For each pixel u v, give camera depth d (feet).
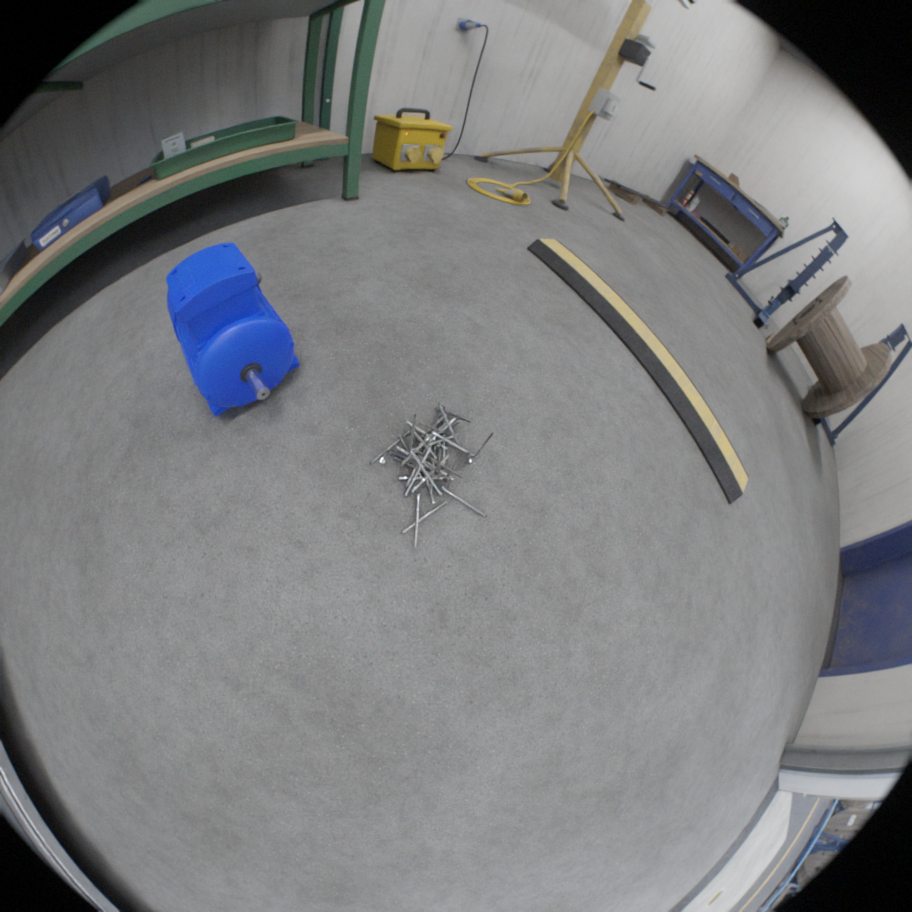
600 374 1.985
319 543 1.252
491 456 1.560
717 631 1.453
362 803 0.837
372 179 2.665
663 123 3.392
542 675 1.211
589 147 4.237
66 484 0.976
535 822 0.876
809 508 2.445
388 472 1.426
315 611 1.147
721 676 1.331
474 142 3.613
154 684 0.820
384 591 1.236
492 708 1.121
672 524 1.663
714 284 4.430
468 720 1.084
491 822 0.865
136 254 1.681
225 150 1.306
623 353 2.164
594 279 2.325
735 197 4.351
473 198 2.819
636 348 2.157
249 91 1.356
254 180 2.422
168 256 1.714
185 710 0.822
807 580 1.935
